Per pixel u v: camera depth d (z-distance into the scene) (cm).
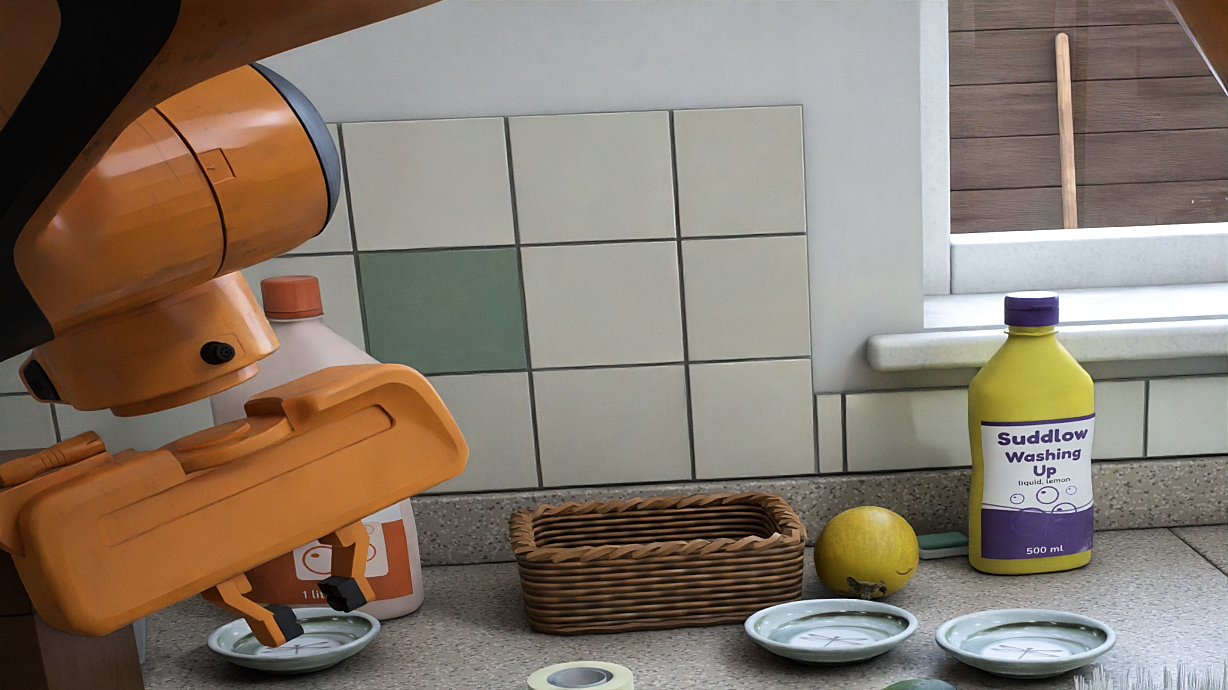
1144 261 141.9
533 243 121.5
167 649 112.3
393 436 82.6
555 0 116.8
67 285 61.8
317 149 66.6
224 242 65.9
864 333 126.0
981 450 118.6
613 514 121.3
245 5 48.5
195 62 50.4
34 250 59.1
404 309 122.4
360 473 81.7
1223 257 142.2
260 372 110.5
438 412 83.4
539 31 117.4
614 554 109.9
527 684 99.5
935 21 134.3
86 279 62.2
